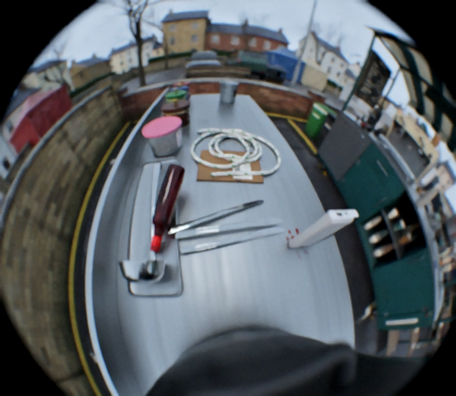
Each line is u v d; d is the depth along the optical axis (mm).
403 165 593
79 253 850
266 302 230
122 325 164
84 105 795
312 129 2132
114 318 156
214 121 518
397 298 497
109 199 229
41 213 456
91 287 132
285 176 393
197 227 292
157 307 202
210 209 315
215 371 69
